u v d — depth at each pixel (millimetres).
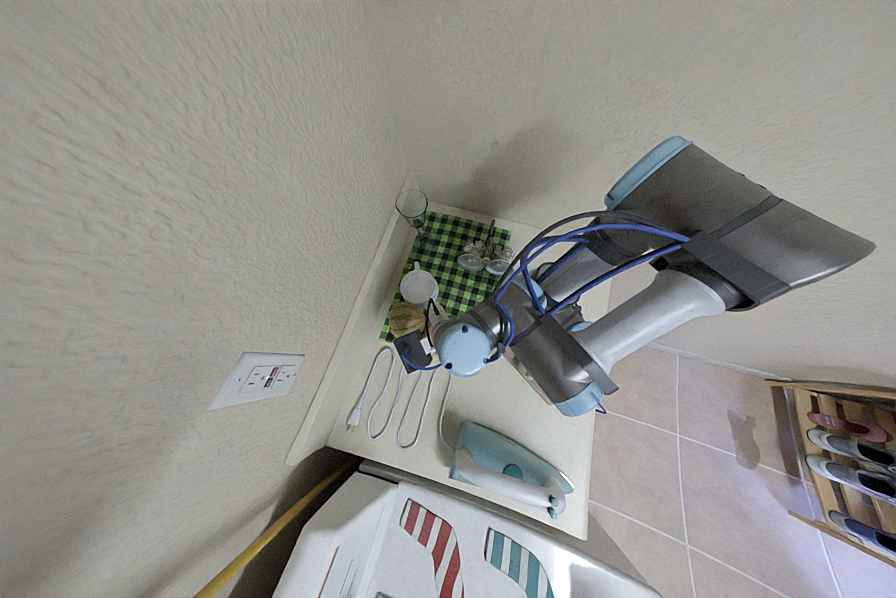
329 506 423
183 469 301
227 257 267
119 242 205
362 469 560
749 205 222
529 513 525
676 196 237
